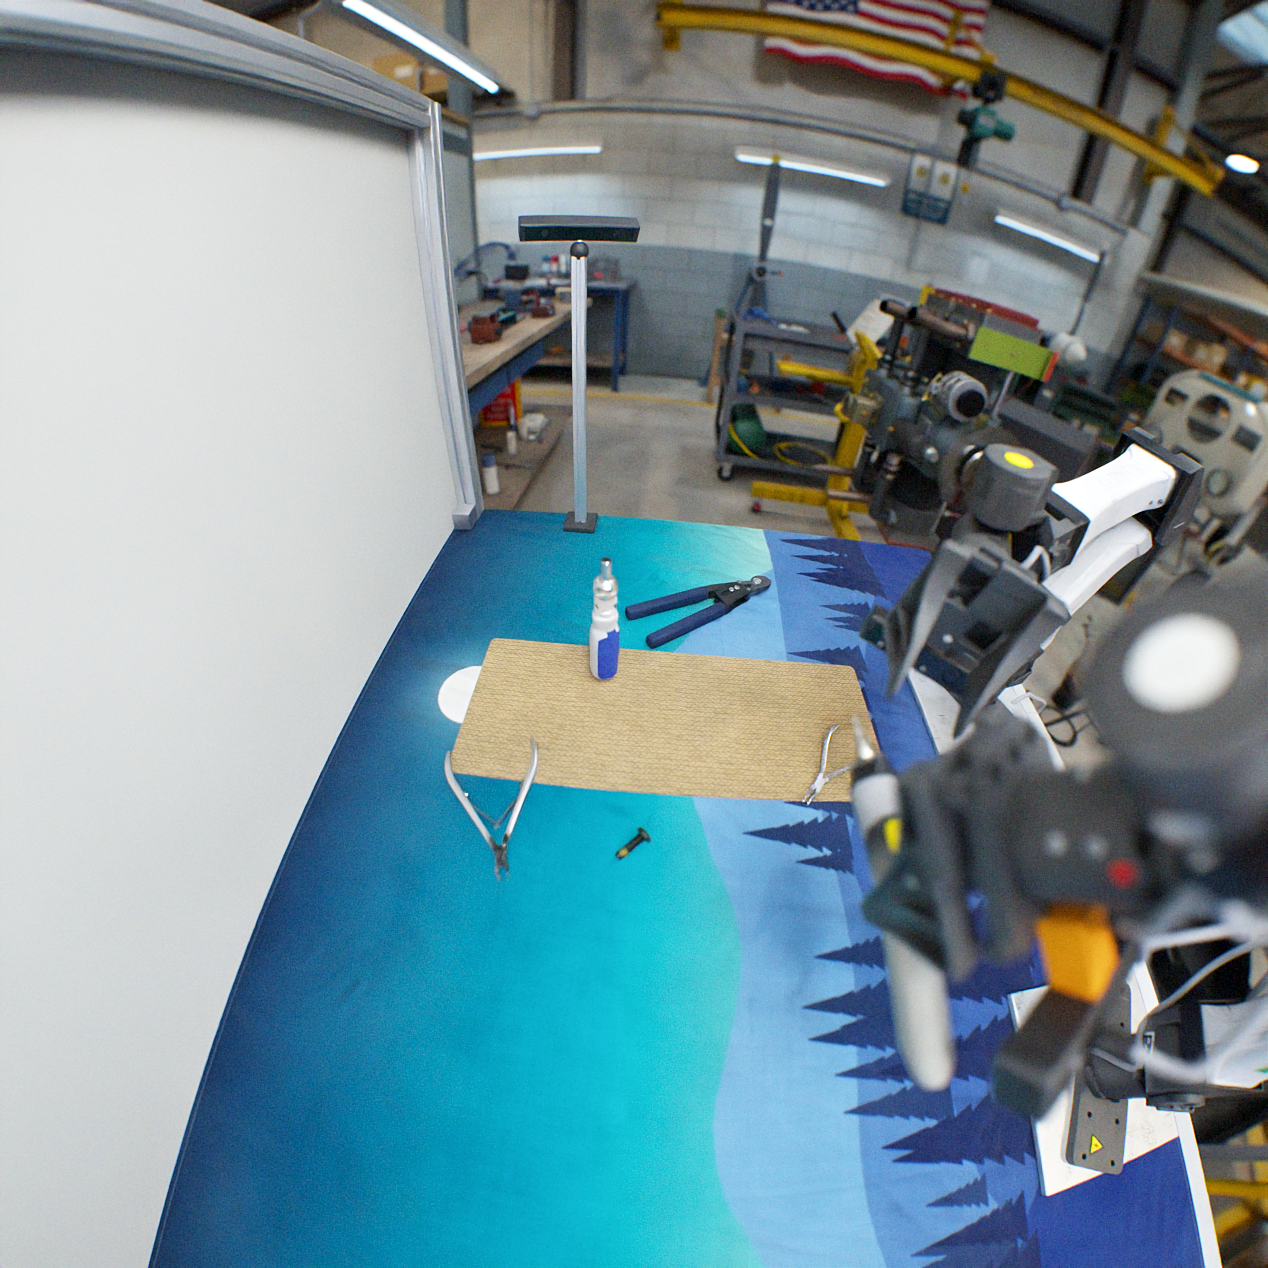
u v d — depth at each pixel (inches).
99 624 8.84
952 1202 8.11
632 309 151.85
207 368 11.14
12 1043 4.63
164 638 11.11
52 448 6.88
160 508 10.50
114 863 8.86
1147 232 87.27
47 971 6.14
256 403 13.64
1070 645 69.82
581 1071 12.28
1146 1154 7.14
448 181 70.27
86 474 7.94
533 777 20.10
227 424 12.53
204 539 12.39
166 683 11.23
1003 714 7.83
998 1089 4.46
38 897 6.43
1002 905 5.45
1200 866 2.68
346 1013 12.79
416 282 22.79
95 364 7.46
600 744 21.72
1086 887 4.50
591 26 88.40
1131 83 59.60
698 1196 9.36
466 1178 9.48
